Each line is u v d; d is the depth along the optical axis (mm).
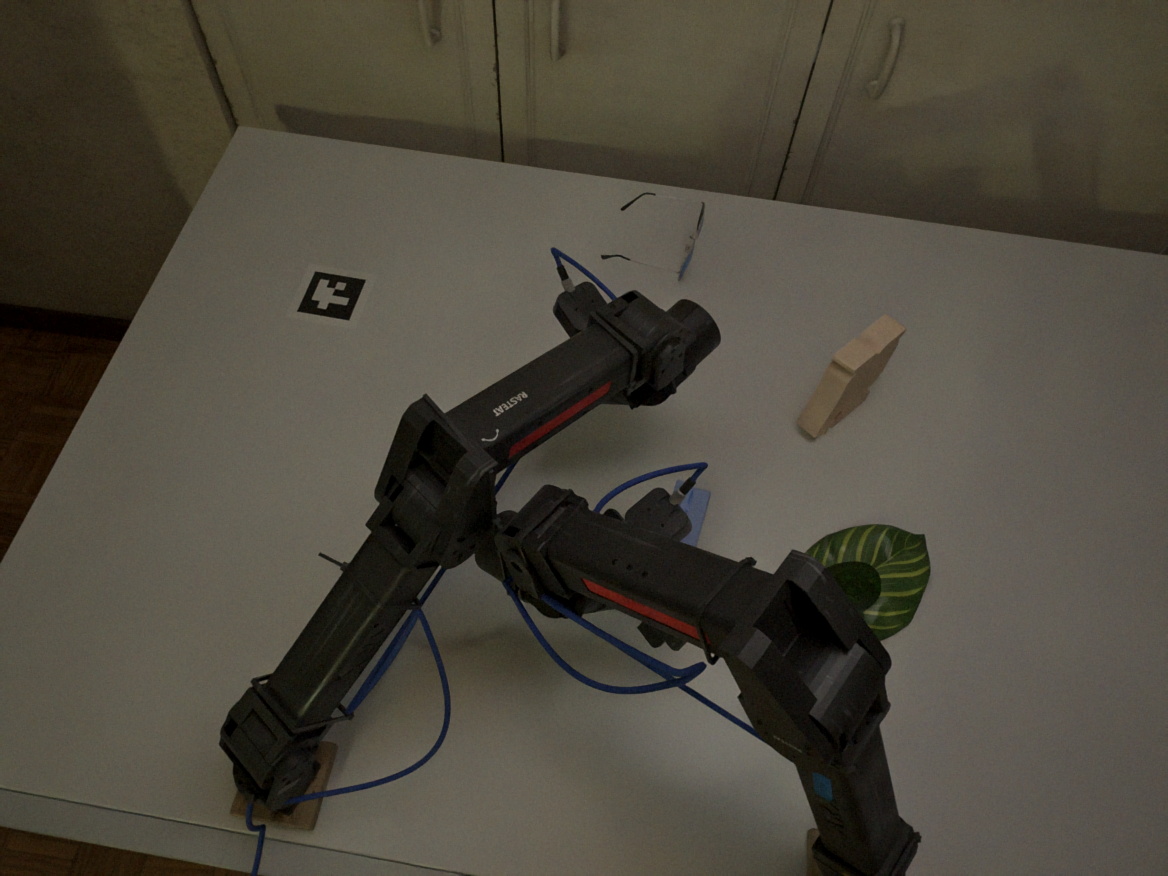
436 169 1325
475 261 1234
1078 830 877
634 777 889
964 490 1072
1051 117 1258
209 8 1297
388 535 710
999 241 1287
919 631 978
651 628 850
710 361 1159
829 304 1215
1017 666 961
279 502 1033
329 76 1370
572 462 1074
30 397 1971
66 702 909
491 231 1264
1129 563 1029
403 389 1120
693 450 1088
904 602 981
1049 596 1004
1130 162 1303
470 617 969
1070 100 1231
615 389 783
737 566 576
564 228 1272
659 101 1326
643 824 867
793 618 563
